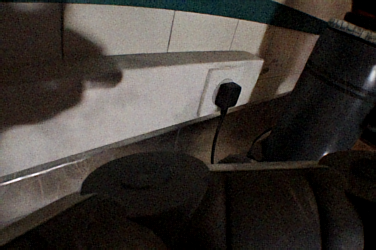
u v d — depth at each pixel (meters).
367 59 0.299
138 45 0.294
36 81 0.184
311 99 0.375
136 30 0.279
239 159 0.110
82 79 0.212
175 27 0.317
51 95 0.199
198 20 0.337
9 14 0.177
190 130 0.468
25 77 0.185
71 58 0.243
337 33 0.329
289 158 0.427
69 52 0.238
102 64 0.242
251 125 0.675
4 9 0.172
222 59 0.359
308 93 0.381
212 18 0.353
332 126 0.361
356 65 0.310
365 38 0.295
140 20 0.275
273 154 0.460
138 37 0.287
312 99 0.374
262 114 0.687
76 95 0.217
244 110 0.586
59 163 0.299
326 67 0.345
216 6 0.339
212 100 0.369
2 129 0.181
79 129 0.241
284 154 0.434
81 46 0.243
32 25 0.196
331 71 0.339
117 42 0.271
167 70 0.281
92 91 0.227
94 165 0.341
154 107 0.303
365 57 0.300
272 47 0.532
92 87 0.225
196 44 0.363
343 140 0.369
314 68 0.369
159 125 0.331
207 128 0.510
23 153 0.208
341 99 0.338
